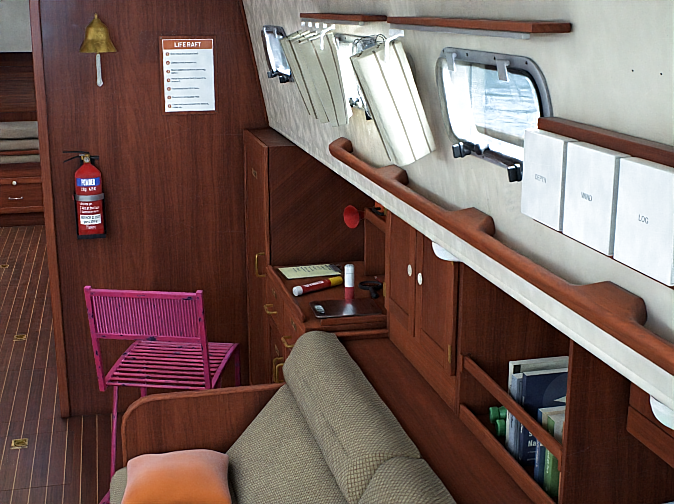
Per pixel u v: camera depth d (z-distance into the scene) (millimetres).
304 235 3750
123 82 4006
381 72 1802
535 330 2465
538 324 2462
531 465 2212
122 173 4097
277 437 2764
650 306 1242
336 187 3734
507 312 2432
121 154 4076
